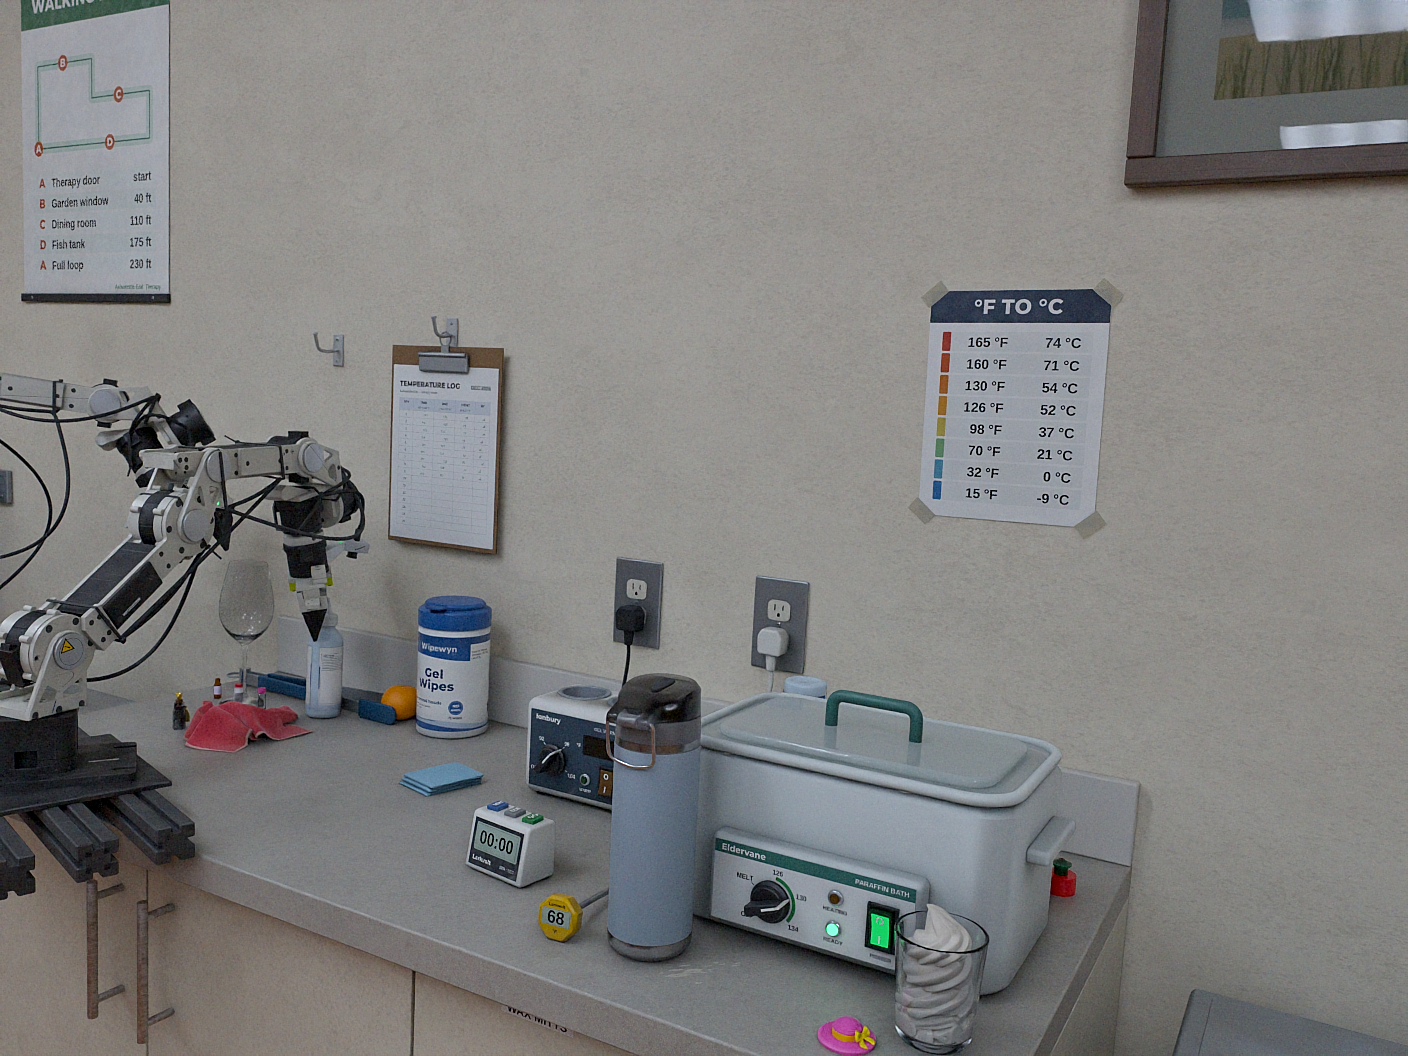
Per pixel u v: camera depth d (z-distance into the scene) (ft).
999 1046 3.123
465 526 5.962
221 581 7.010
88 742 4.784
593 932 3.661
